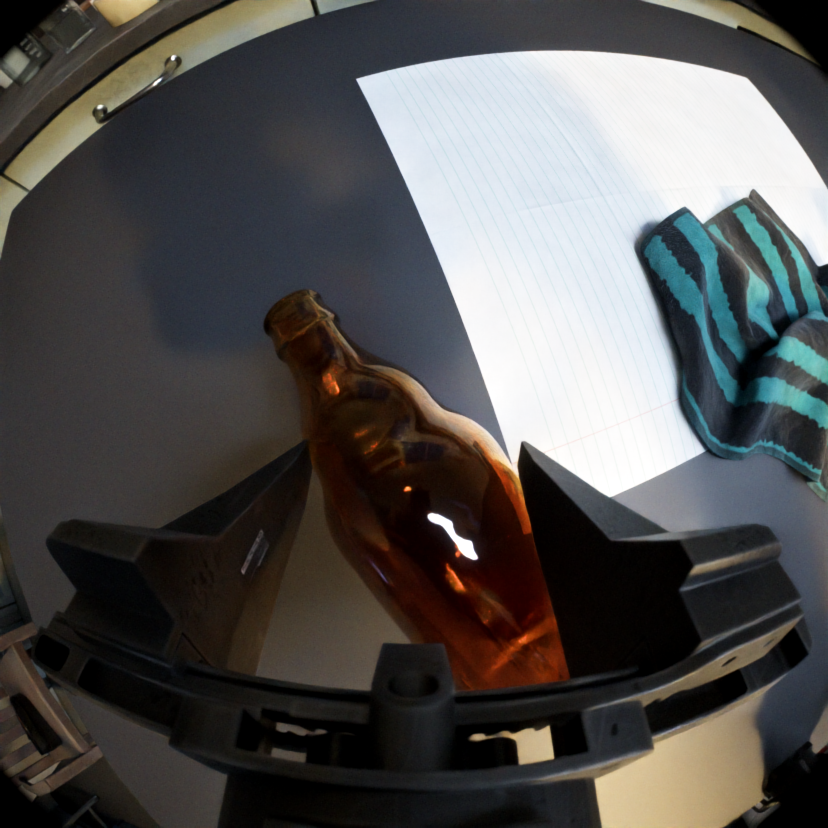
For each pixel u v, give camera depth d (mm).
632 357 167
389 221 182
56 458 190
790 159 164
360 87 193
